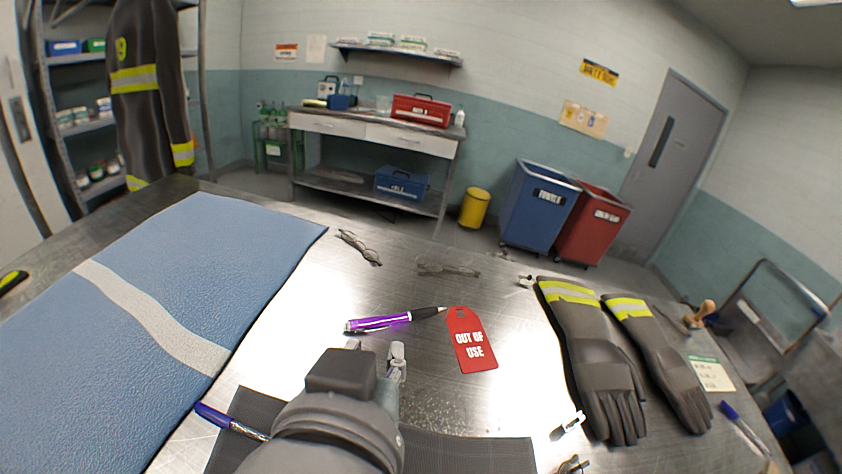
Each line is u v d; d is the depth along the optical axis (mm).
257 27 1911
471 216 2272
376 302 317
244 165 2781
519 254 2146
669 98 1503
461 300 347
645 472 136
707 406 176
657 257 2313
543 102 1883
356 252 398
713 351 283
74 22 494
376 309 307
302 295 300
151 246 286
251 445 142
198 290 254
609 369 238
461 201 2530
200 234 342
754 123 1053
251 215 419
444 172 2411
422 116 1737
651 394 221
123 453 85
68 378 98
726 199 1424
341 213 2192
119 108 484
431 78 1985
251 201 469
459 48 1806
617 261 2410
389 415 106
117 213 325
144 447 98
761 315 870
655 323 321
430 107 1706
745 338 959
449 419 201
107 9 657
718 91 1260
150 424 116
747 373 814
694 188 1803
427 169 2432
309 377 101
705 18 950
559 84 1769
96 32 668
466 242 2158
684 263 1883
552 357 277
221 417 145
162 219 344
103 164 1028
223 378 183
